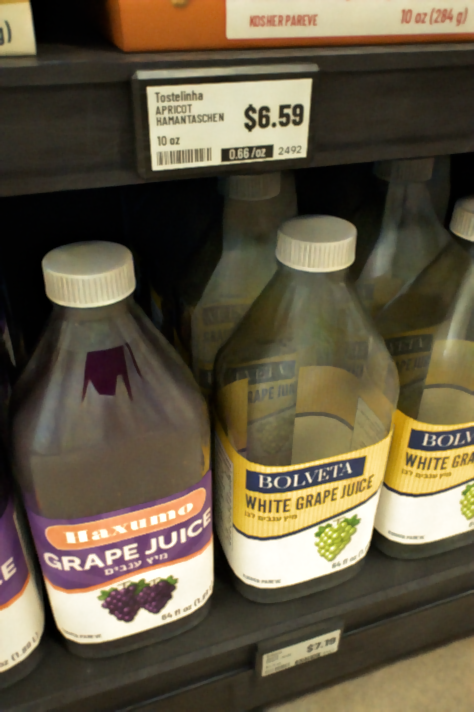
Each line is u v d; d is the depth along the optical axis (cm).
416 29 24.1
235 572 43.1
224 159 21.5
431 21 24.1
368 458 37.9
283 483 36.5
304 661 43.4
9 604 34.9
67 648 40.6
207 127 20.7
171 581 37.8
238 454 36.6
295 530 39.2
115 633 38.6
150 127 20.1
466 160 66.2
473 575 47.4
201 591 40.2
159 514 34.1
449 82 24.1
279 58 21.0
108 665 39.7
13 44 20.1
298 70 20.8
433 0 23.6
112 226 68.9
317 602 43.7
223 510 42.4
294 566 41.4
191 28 21.5
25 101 19.5
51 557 34.3
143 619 38.8
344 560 43.1
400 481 42.6
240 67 20.2
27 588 36.4
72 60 19.8
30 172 20.7
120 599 37.0
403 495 43.1
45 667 39.5
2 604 34.5
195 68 19.9
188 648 40.7
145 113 19.8
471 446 40.7
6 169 20.4
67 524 32.4
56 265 28.6
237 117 20.9
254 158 21.9
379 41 23.9
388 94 23.5
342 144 24.0
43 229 66.4
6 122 19.6
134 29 21.0
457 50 23.0
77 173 21.2
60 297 28.6
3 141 19.9
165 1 20.8
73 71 19.1
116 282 28.7
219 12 21.5
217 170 21.7
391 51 22.5
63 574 34.8
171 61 19.9
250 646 41.2
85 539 33.3
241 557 41.5
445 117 24.9
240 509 39.0
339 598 44.0
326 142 23.7
